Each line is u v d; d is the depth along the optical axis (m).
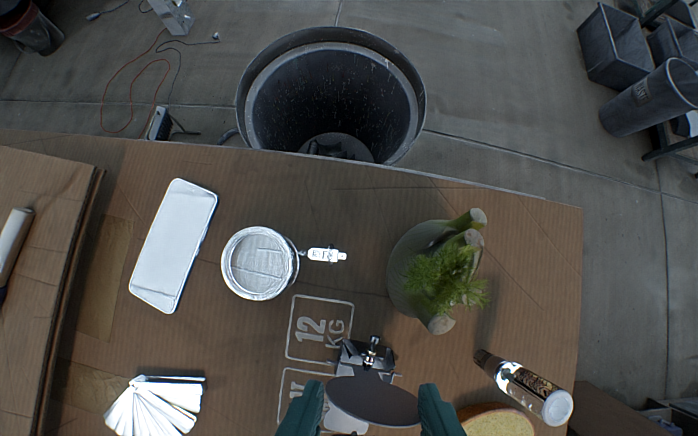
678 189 1.323
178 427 0.217
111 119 1.235
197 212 0.257
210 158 0.278
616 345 1.124
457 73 1.362
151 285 0.243
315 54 0.730
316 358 0.247
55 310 0.194
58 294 0.196
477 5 1.489
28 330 0.186
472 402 0.243
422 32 1.408
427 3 1.463
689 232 1.270
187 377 0.234
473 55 1.396
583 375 1.091
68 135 0.273
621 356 1.114
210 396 0.234
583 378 1.089
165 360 0.238
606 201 1.271
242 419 0.231
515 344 0.255
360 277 0.263
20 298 0.191
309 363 0.246
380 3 1.442
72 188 0.212
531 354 0.253
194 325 0.246
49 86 1.265
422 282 0.157
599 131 1.357
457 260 0.137
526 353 0.253
